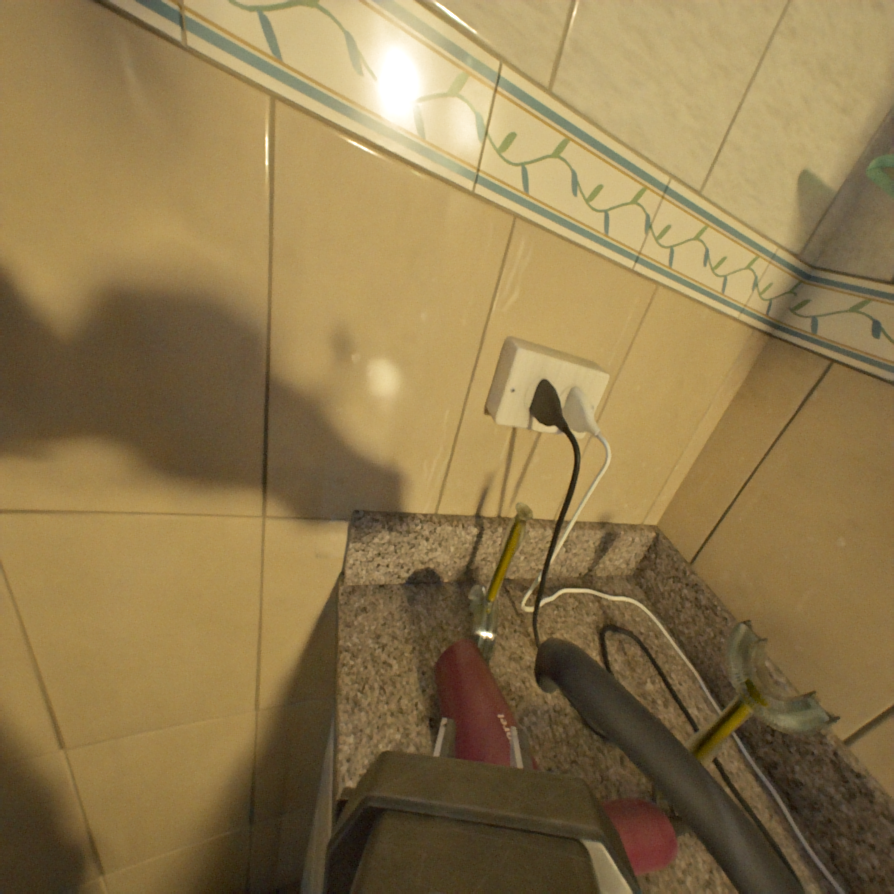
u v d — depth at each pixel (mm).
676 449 539
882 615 381
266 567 402
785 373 469
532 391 367
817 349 442
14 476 287
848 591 403
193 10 208
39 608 343
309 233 272
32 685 378
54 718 409
